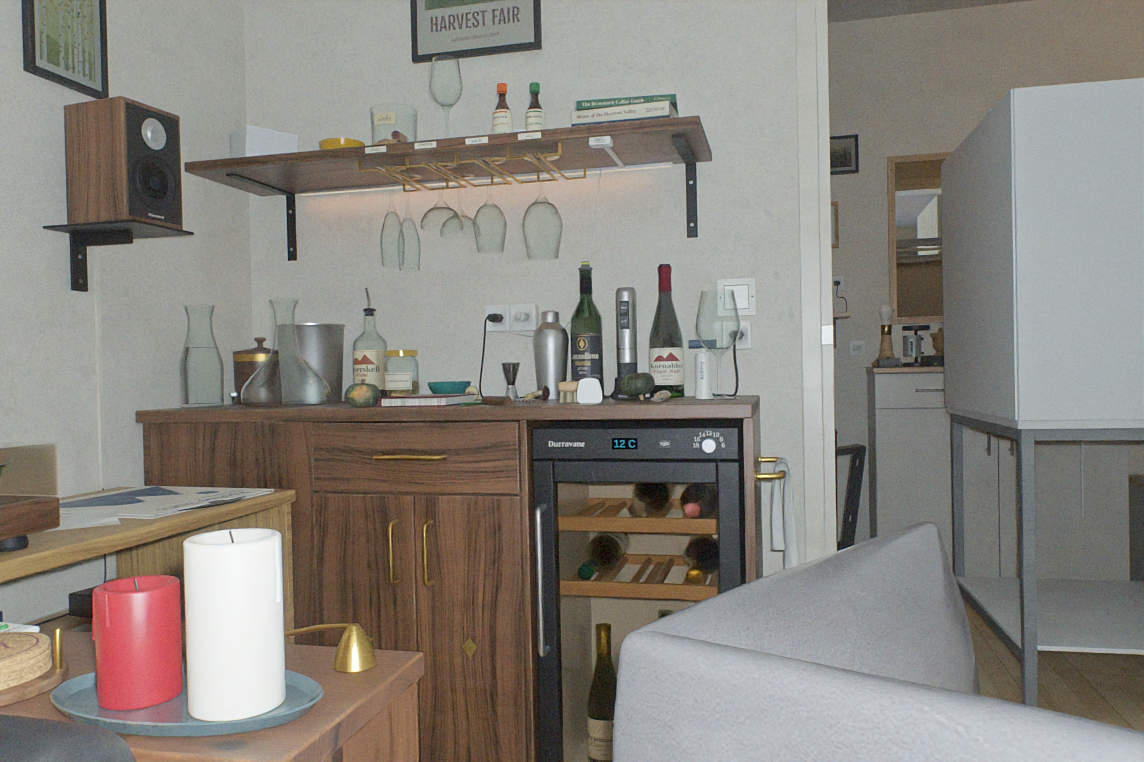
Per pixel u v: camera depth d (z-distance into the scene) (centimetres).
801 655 78.8
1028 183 215.4
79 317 179.5
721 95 206.3
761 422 205.6
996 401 234.3
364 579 179.0
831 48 394.3
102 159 167.8
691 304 209.0
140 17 198.2
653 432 166.9
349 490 179.5
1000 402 230.5
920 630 92.3
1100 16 368.1
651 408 163.9
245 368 219.0
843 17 387.9
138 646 59.0
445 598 174.8
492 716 172.9
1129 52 365.7
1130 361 211.5
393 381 211.4
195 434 190.5
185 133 212.4
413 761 70.3
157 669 59.7
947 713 56.8
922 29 384.9
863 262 392.8
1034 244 215.4
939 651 92.0
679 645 71.1
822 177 199.8
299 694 61.1
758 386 205.6
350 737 59.5
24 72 167.5
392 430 176.9
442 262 224.1
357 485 179.0
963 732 55.6
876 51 389.7
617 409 165.4
